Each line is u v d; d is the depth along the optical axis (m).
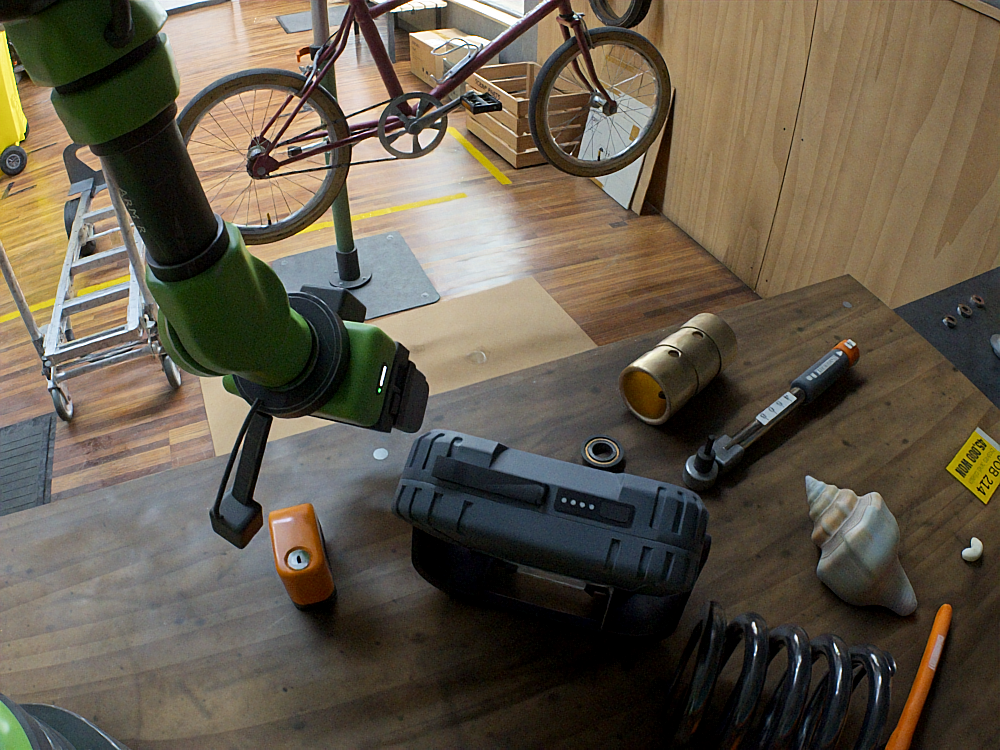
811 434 0.534
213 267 0.251
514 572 0.436
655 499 0.284
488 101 1.542
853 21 1.430
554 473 0.301
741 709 0.287
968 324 0.822
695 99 2.203
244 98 3.879
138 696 0.358
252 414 0.339
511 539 0.288
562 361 0.606
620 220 2.589
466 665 0.392
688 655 0.370
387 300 2.176
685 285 2.257
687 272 2.318
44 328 1.658
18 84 5.328
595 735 0.354
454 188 2.786
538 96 1.731
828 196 1.766
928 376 0.589
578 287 2.239
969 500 0.468
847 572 0.397
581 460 0.519
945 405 0.557
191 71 4.567
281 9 6.311
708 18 1.975
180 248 0.240
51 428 1.732
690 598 0.424
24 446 1.668
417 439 0.323
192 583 0.429
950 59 1.190
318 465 0.515
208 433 1.738
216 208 2.719
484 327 2.071
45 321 2.137
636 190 2.606
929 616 0.391
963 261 1.361
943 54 1.204
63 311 1.752
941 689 0.345
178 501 0.483
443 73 3.703
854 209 1.682
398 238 2.469
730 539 0.459
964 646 0.366
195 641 0.394
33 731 0.223
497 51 1.599
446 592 0.427
